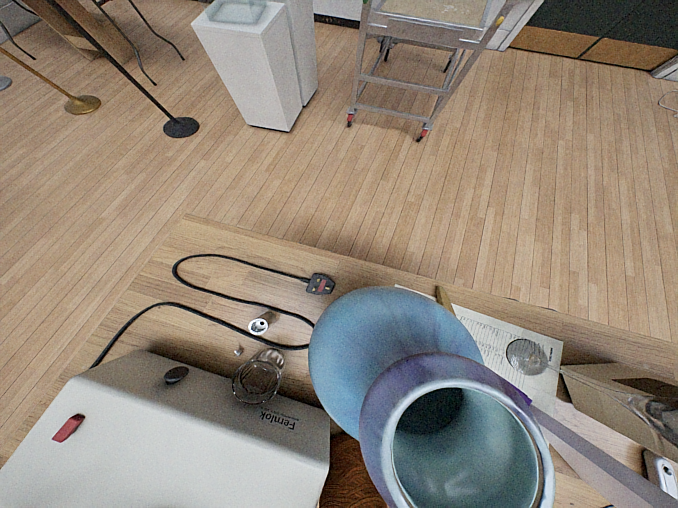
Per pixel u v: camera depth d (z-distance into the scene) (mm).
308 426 213
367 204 1202
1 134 1351
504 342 284
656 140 1411
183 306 291
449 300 285
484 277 1060
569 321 295
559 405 260
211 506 164
